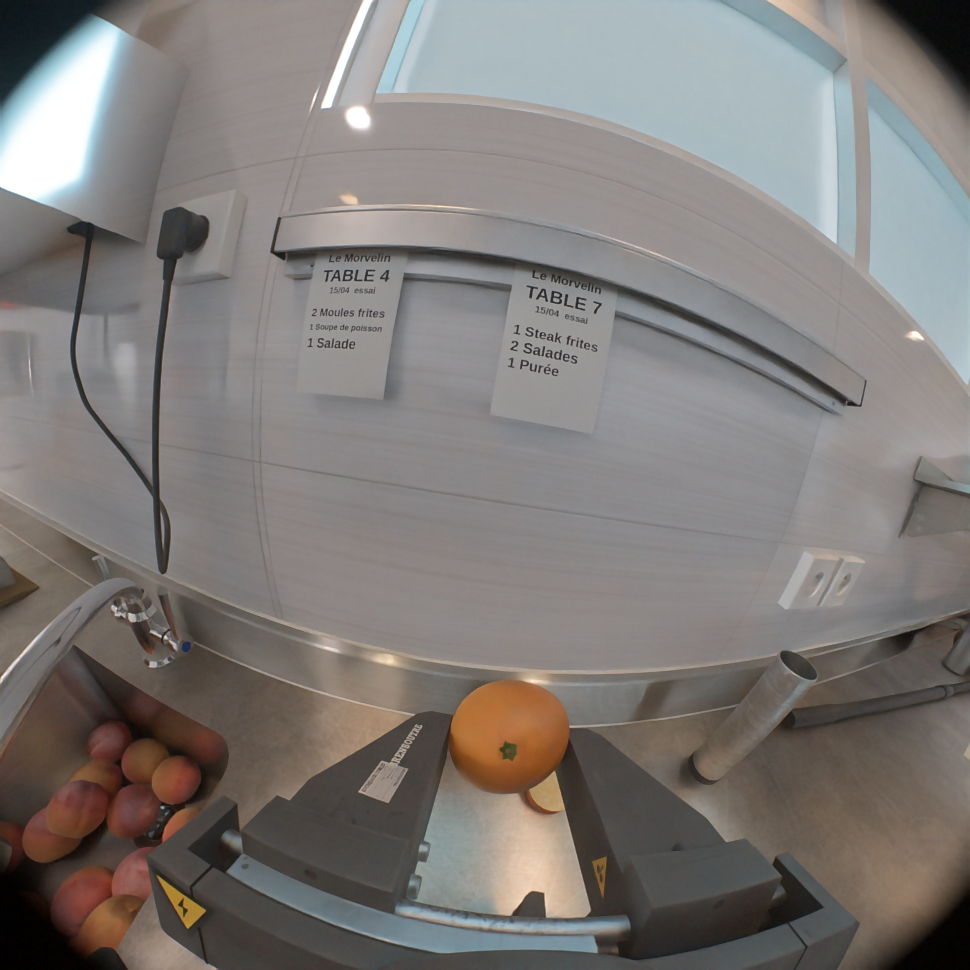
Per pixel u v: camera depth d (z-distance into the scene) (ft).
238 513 0.816
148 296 0.576
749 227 0.557
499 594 0.895
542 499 0.807
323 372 0.659
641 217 0.577
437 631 0.941
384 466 0.777
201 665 0.858
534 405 0.693
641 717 1.052
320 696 0.964
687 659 1.029
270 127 0.445
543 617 0.925
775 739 0.859
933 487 0.744
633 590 0.903
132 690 0.643
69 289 0.506
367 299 0.611
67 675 0.573
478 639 0.951
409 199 0.566
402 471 0.782
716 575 0.901
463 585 0.885
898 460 0.773
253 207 0.532
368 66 0.435
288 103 0.421
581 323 0.636
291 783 0.602
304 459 0.767
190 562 0.881
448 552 0.851
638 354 0.695
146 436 0.725
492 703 0.309
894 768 0.516
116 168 0.308
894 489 0.818
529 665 0.995
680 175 0.524
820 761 0.687
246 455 0.759
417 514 0.817
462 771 0.264
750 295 0.625
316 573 0.877
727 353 0.650
